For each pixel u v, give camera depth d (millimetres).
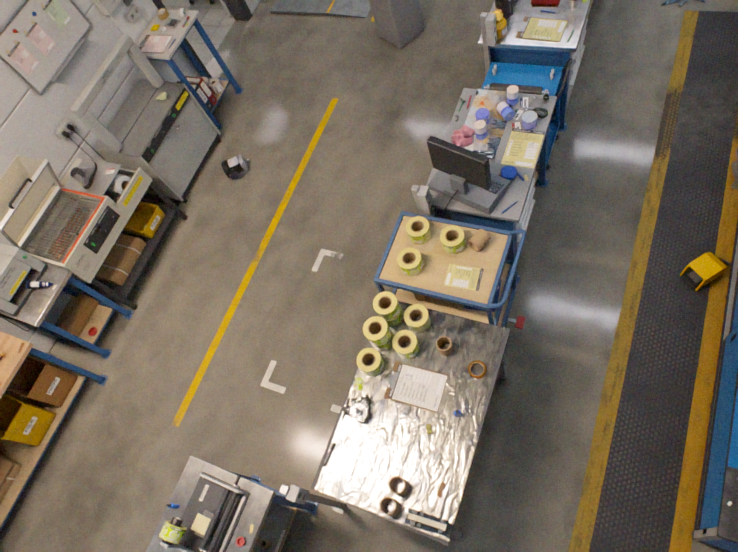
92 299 4879
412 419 3077
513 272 3099
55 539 4220
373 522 3686
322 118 5511
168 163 5139
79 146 4900
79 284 4455
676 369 3622
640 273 3971
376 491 2953
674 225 4067
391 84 5477
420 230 3489
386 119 5284
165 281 5088
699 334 3683
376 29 5903
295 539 3766
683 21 4891
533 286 4142
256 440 4160
